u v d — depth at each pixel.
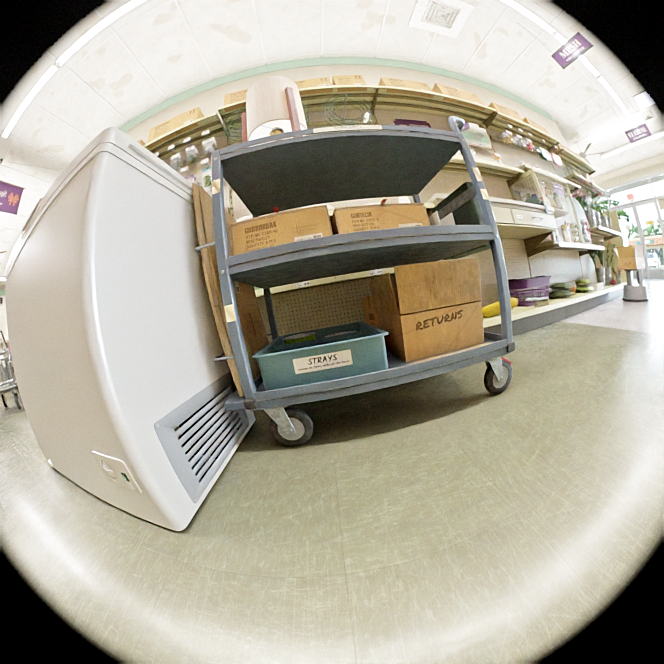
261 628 0.101
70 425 0.253
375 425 0.657
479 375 0.810
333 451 0.563
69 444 0.263
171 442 0.353
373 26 0.808
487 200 0.518
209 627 0.081
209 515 0.338
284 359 0.586
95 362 0.232
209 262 0.579
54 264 0.214
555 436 0.326
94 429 0.246
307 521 0.331
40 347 0.236
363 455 0.522
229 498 0.400
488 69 1.062
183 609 0.099
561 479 0.213
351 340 0.574
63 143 0.760
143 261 0.360
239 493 0.419
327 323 1.518
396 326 0.699
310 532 0.303
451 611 0.095
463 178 1.434
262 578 0.198
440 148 0.548
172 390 0.405
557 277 1.549
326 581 0.195
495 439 0.425
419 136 0.495
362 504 0.359
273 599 0.159
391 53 1.203
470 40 0.689
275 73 1.306
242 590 0.169
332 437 0.635
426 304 0.638
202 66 1.016
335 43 1.080
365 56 1.285
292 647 0.073
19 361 0.253
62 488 0.243
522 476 0.280
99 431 0.245
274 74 1.308
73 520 0.163
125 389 0.278
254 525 0.322
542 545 0.121
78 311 0.221
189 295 0.530
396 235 0.524
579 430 0.291
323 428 0.697
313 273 0.800
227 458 0.539
